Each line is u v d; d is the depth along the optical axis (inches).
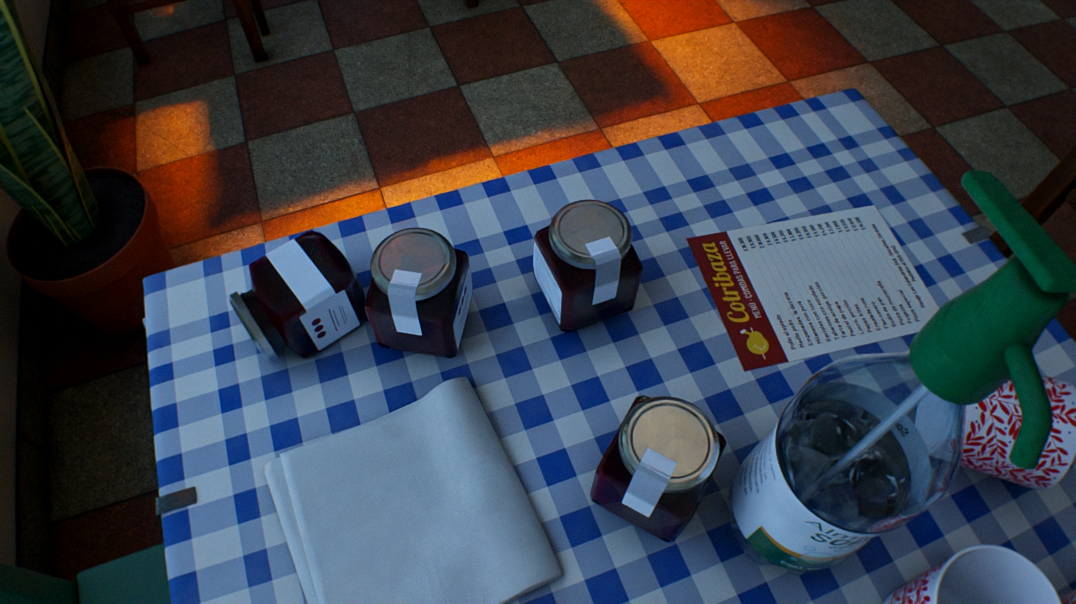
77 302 51.38
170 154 69.92
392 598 18.89
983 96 75.66
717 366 23.17
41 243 50.54
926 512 20.31
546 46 79.30
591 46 79.32
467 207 27.01
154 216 53.14
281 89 75.37
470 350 23.50
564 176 27.92
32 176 44.09
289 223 64.66
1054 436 18.27
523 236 26.21
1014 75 78.06
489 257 25.67
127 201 52.89
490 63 77.56
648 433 17.72
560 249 21.04
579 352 23.47
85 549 47.66
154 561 30.65
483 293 24.79
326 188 67.08
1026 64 79.37
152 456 51.79
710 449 17.43
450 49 79.02
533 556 19.24
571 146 70.22
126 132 71.91
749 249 25.89
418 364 23.20
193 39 80.88
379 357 23.34
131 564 30.54
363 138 70.97
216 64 78.05
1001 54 80.30
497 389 22.70
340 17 82.78
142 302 55.08
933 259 25.69
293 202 66.10
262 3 84.77
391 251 20.94
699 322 24.12
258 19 78.83
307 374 22.97
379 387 22.73
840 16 83.56
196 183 67.58
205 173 68.33
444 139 70.76
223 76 76.80
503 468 20.75
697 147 28.88
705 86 75.55
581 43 79.63
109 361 56.37
